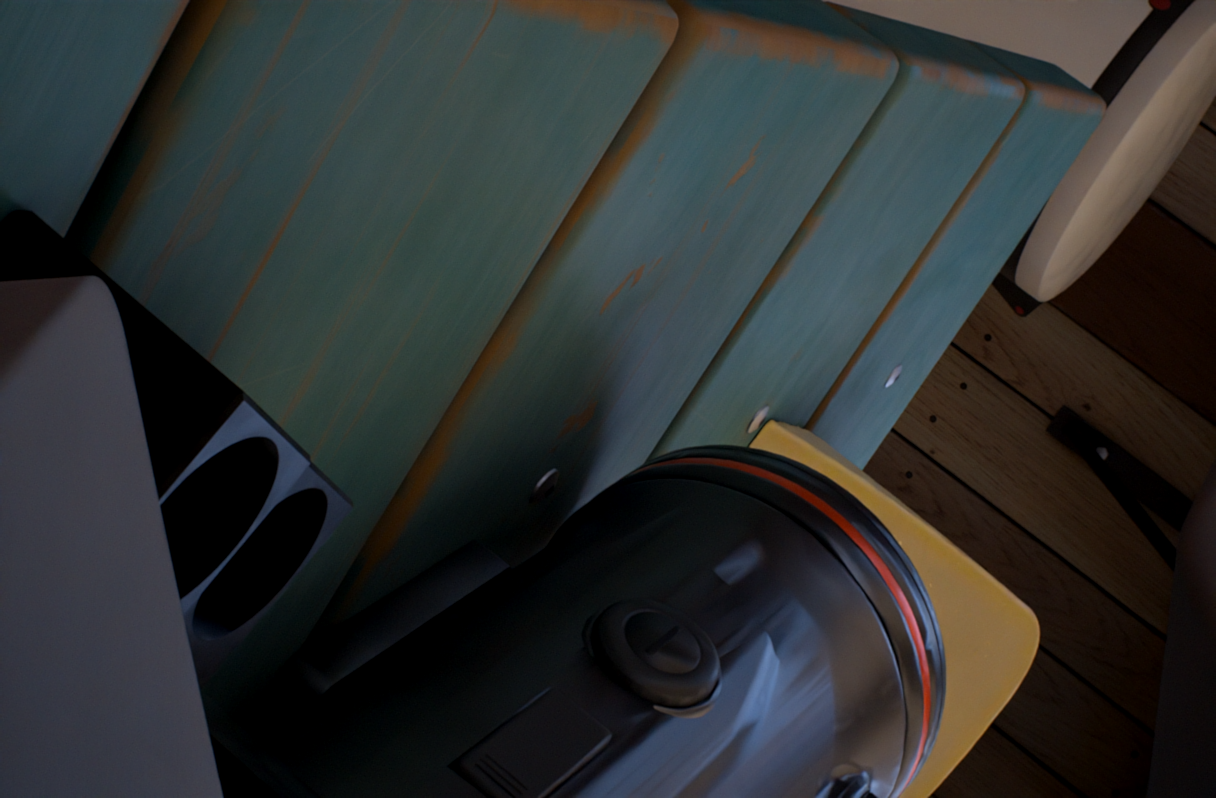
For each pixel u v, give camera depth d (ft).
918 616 1.042
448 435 0.911
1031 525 7.019
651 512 1.031
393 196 0.706
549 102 0.763
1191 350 6.716
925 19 5.301
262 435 0.524
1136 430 6.846
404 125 0.679
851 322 1.419
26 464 0.218
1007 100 1.384
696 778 0.886
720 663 0.933
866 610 1.013
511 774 0.822
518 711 0.857
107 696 0.244
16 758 0.208
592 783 0.844
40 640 0.219
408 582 0.982
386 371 0.799
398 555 0.949
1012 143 1.485
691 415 1.226
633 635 0.907
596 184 0.871
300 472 0.560
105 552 0.247
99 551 0.245
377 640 0.944
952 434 7.097
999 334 6.997
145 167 0.569
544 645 0.901
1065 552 6.982
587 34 0.752
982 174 1.473
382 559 0.937
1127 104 5.132
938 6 5.285
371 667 0.917
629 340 1.030
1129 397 6.845
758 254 1.122
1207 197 6.685
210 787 0.295
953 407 7.087
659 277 1.005
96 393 0.247
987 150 1.430
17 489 0.214
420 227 0.740
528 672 0.881
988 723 1.566
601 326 0.980
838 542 1.029
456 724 0.841
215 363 0.675
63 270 0.515
